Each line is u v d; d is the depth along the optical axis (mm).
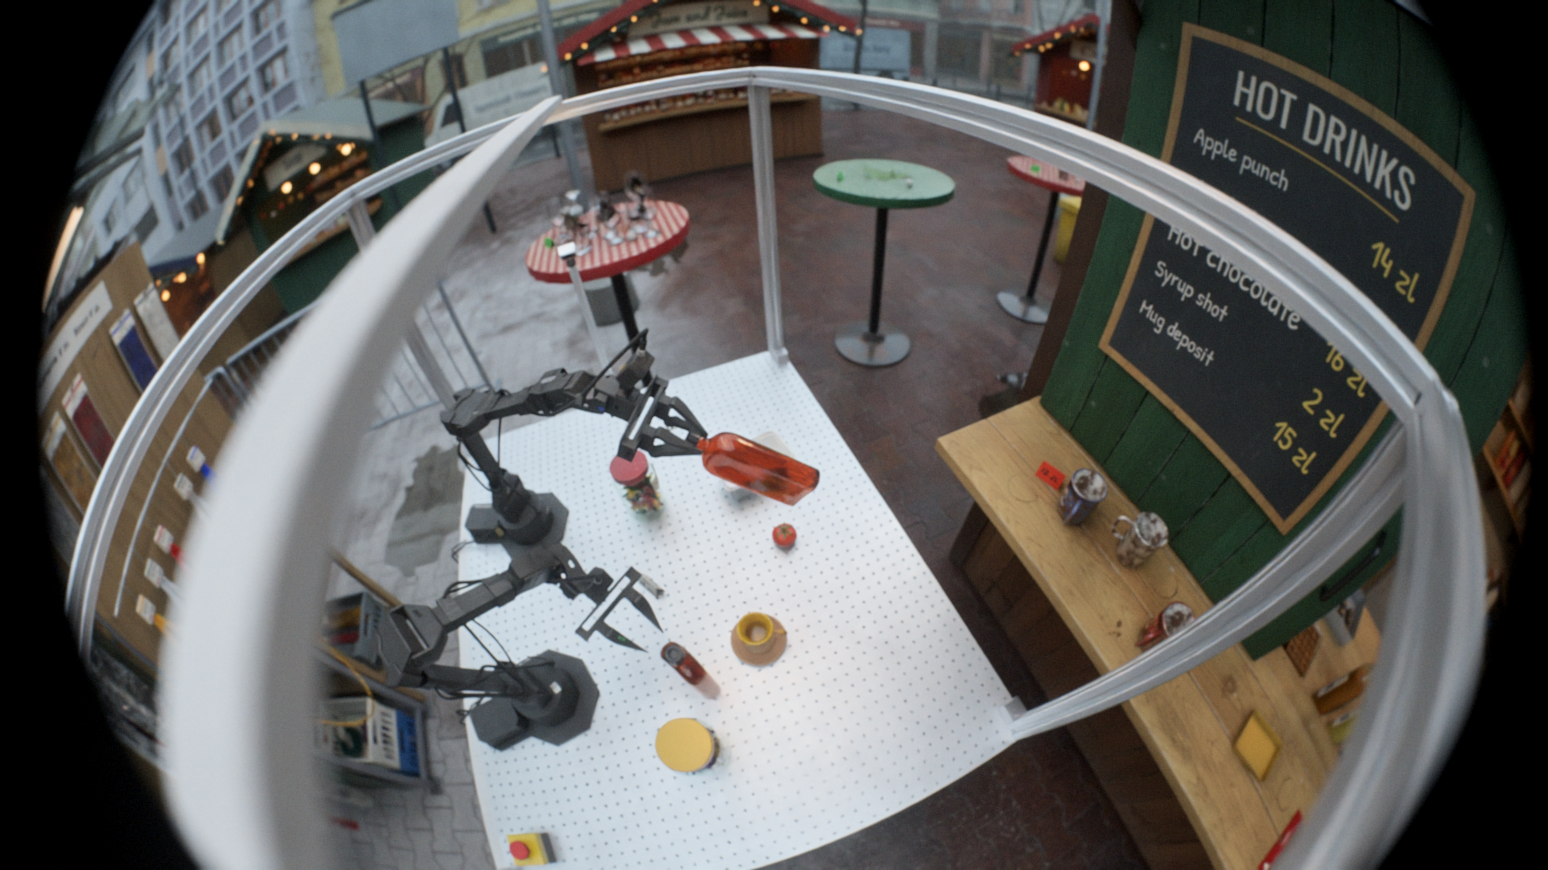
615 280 1844
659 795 616
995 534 1429
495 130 751
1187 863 498
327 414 55
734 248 3888
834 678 787
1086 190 734
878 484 2045
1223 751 387
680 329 3006
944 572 1709
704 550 1007
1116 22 478
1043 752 1132
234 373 1450
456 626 486
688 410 692
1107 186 294
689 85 868
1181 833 575
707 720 730
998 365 2613
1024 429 983
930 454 2153
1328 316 145
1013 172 2388
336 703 902
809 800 613
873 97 545
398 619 436
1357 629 417
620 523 1062
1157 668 346
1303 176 286
